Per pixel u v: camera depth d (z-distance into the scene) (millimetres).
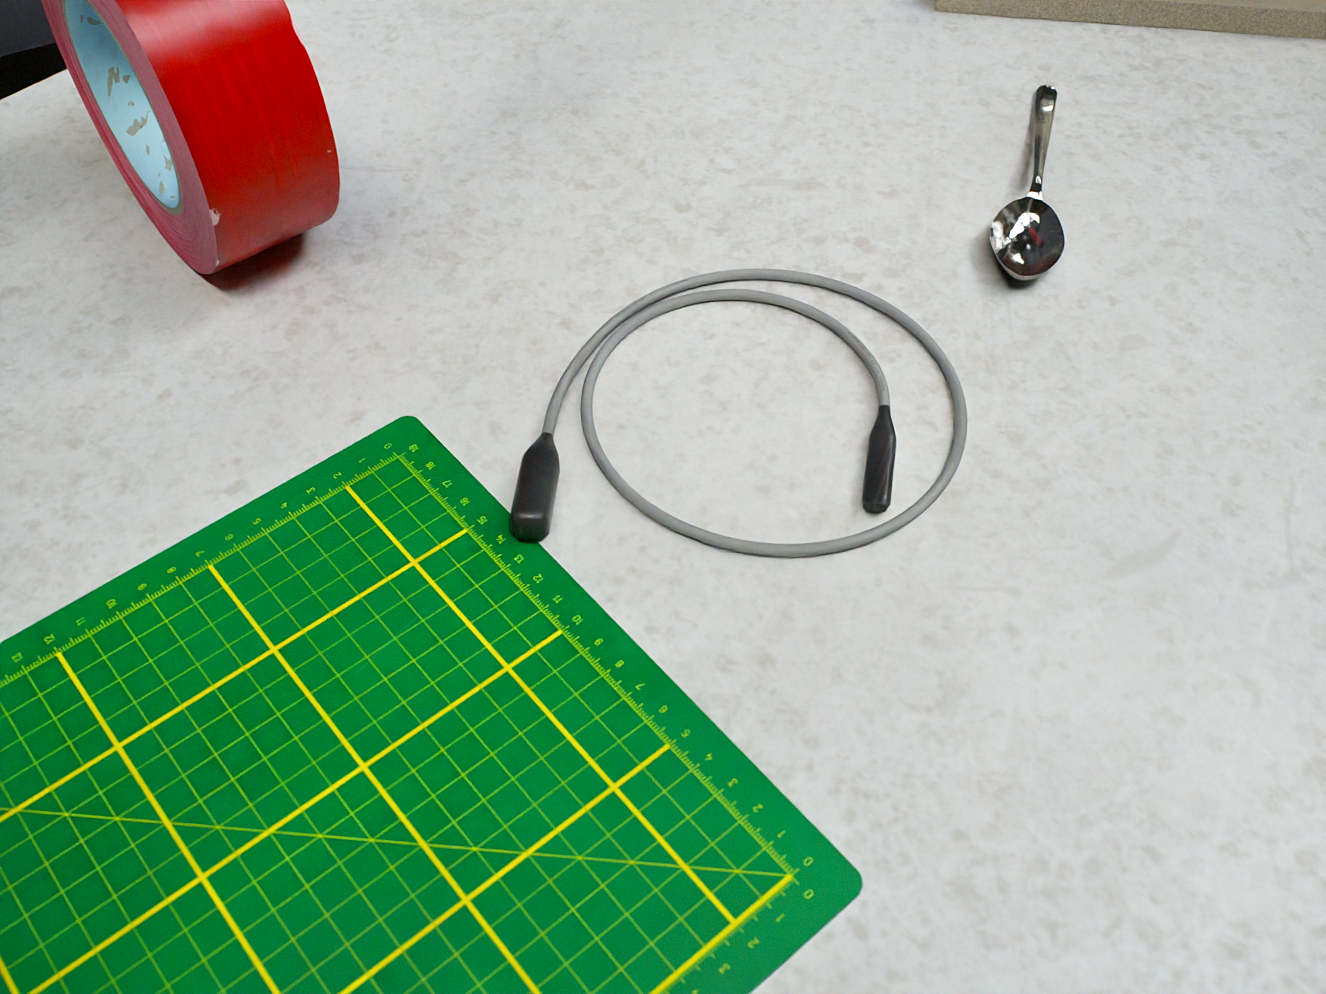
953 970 336
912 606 407
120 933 338
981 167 548
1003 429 454
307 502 429
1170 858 355
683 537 424
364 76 588
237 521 424
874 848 357
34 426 453
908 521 425
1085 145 558
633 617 404
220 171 430
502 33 611
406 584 409
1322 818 363
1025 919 344
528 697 383
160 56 409
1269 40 611
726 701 385
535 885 347
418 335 482
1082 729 380
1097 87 586
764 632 401
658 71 592
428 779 366
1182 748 376
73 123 564
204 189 430
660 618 404
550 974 332
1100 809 364
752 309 492
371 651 393
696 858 352
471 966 333
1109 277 505
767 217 527
